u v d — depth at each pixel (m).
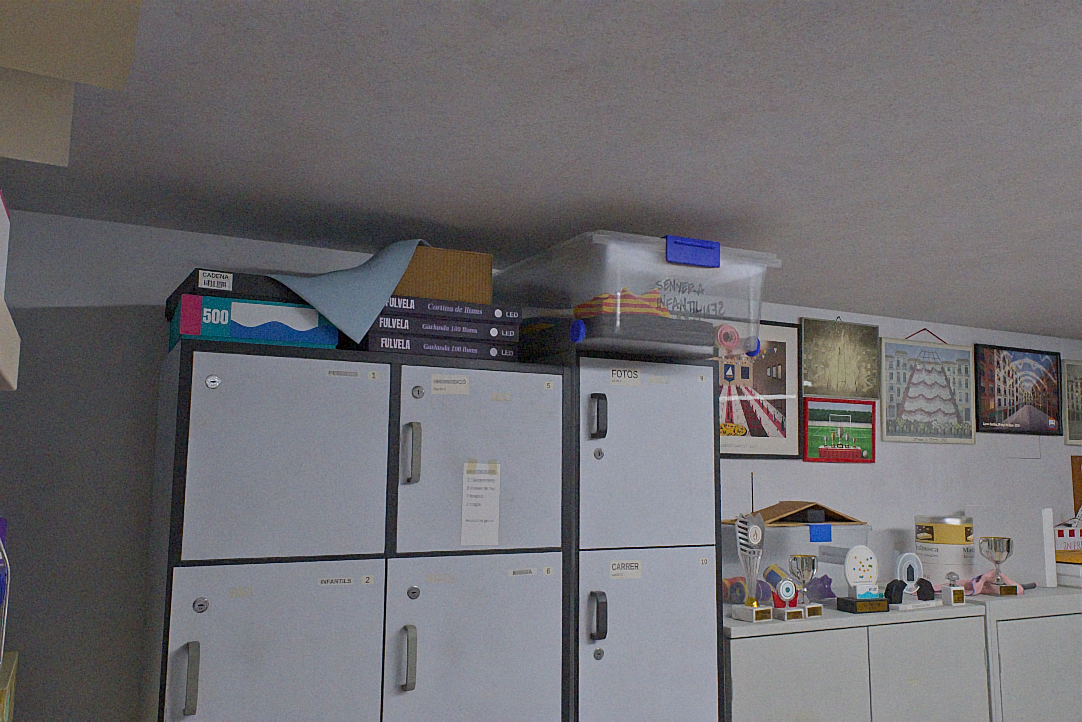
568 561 1.726
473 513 1.646
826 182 1.504
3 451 1.669
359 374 1.575
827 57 1.052
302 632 1.481
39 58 0.236
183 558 1.414
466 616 1.615
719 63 1.070
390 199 1.621
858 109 1.202
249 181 1.529
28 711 1.646
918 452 2.790
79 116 1.255
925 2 0.929
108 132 1.313
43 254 1.732
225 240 1.891
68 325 1.739
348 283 1.586
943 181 1.494
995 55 1.046
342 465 1.545
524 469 1.705
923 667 2.120
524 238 1.884
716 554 1.889
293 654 1.471
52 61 0.238
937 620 2.159
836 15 0.956
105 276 1.778
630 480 1.806
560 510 1.731
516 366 1.717
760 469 2.494
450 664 1.592
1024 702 2.268
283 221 1.774
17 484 1.674
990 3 0.931
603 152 1.371
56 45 0.231
